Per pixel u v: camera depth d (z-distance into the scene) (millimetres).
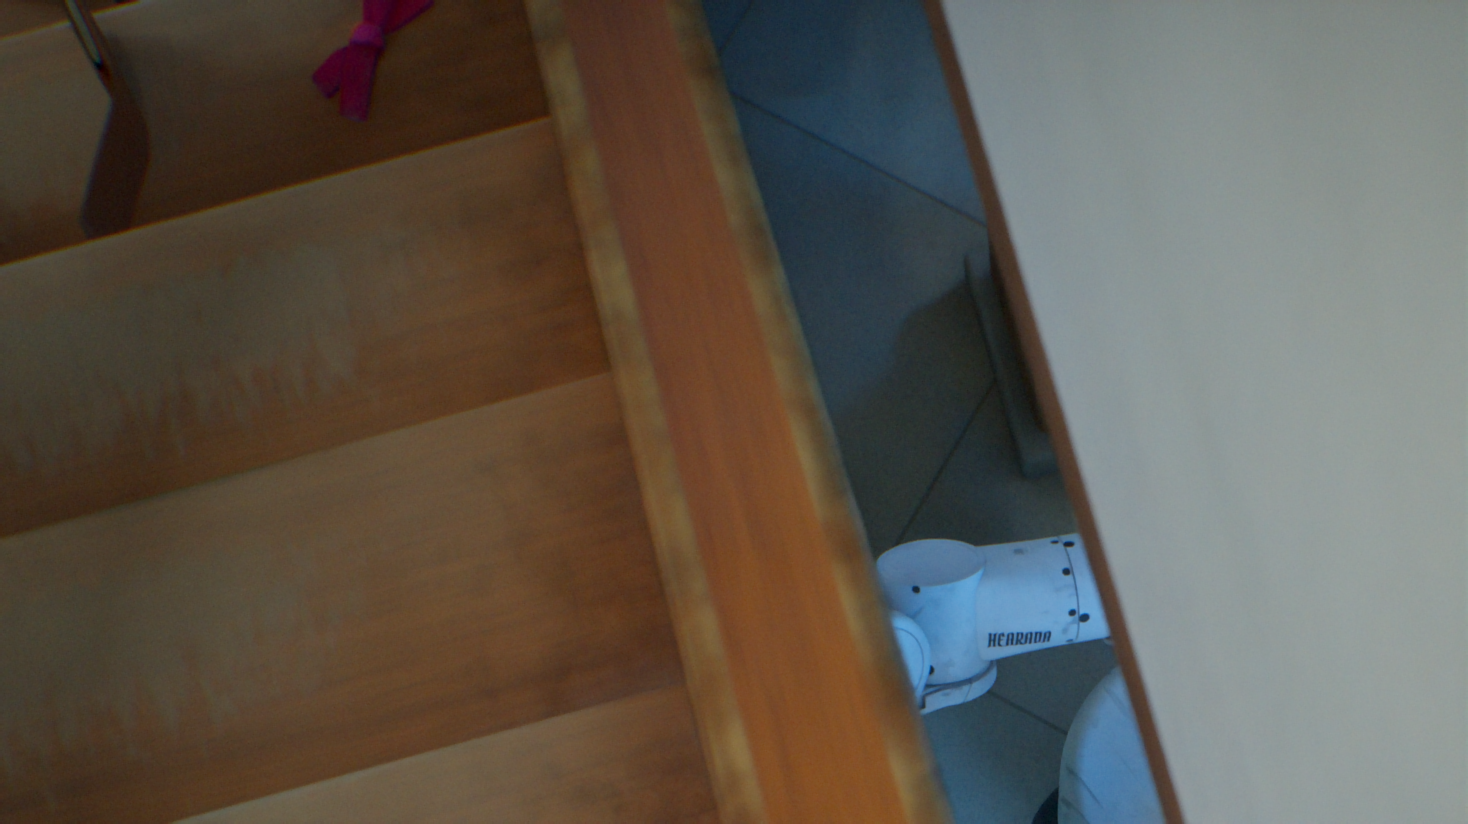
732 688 1202
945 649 2754
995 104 870
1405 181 416
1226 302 583
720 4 3858
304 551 2416
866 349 3780
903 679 1205
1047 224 827
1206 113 549
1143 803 3294
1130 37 608
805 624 1219
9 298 2644
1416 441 454
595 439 2432
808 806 1157
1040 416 3648
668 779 2199
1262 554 622
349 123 2865
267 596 2410
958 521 3742
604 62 1482
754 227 1390
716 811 2195
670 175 1417
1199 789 837
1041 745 3695
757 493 1271
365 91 2859
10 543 2418
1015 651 2783
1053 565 2767
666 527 1271
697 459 1290
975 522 3742
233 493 2425
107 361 2634
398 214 2657
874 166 3821
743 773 1175
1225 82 523
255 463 2618
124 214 2825
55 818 2379
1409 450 460
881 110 3834
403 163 2665
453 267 2649
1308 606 585
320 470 2428
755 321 1342
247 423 2624
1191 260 609
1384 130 420
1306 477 550
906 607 2742
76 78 2872
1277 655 639
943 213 3811
